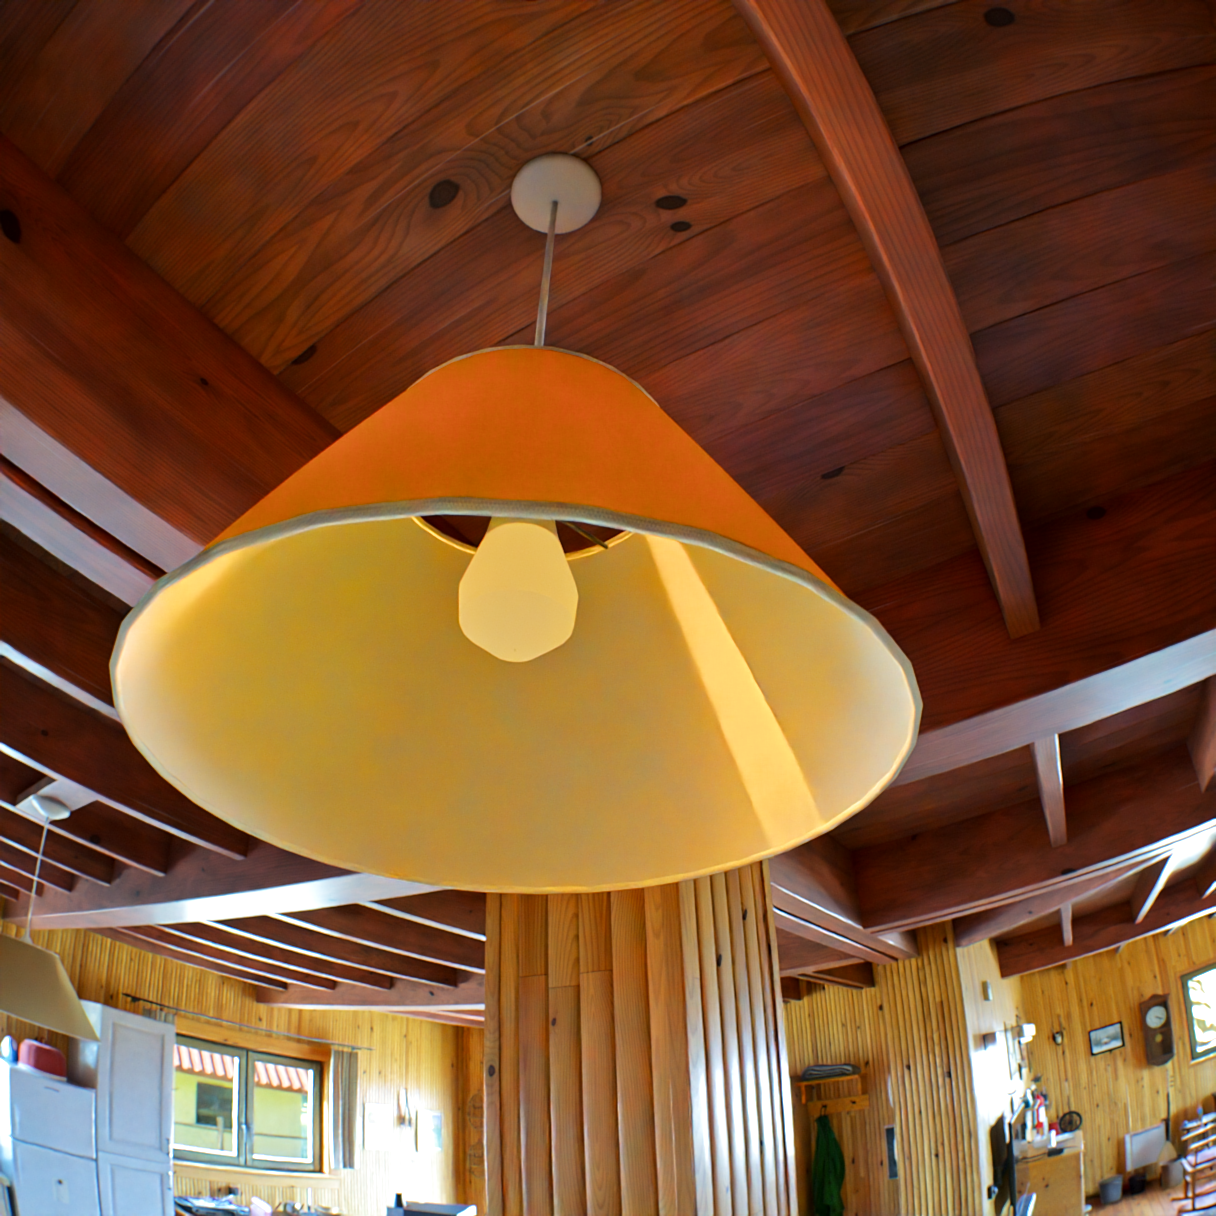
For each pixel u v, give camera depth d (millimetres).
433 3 493
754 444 974
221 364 749
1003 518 833
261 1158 3816
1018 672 1025
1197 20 414
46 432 526
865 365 868
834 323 818
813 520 1098
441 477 206
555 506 188
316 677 418
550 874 475
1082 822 2046
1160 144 569
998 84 554
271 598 369
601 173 661
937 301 595
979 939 2814
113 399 602
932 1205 2324
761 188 678
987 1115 2747
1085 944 4315
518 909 1147
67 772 1412
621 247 734
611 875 471
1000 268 742
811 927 2163
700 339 836
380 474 213
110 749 1544
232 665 353
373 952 3267
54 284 544
